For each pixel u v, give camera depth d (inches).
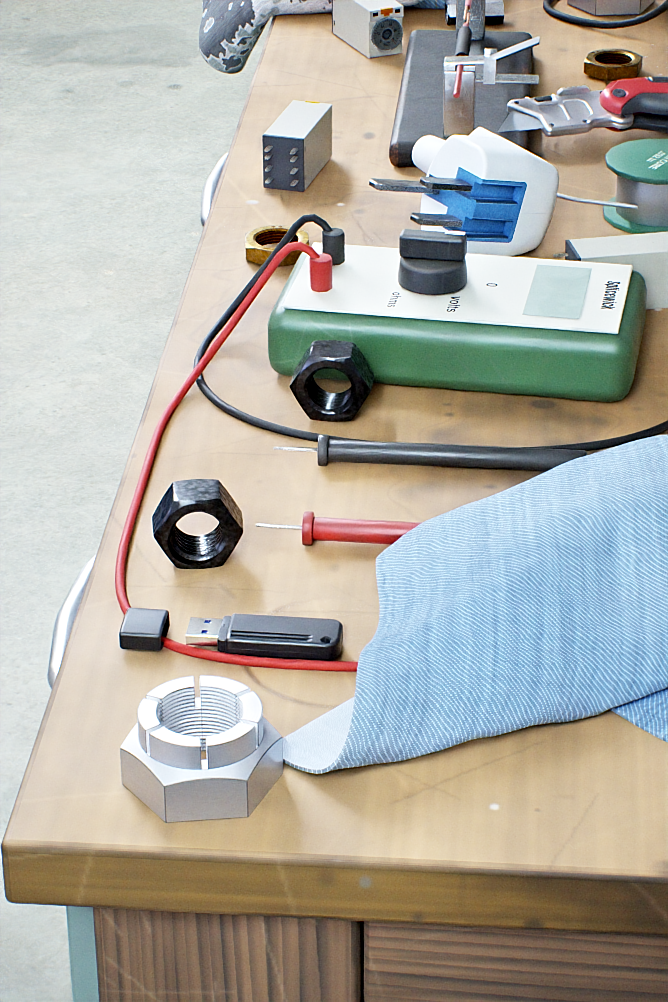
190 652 35.11
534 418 41.32
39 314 125.84
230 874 31.42
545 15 58.83
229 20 59.31
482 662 33.30
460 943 32.19
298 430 40.72
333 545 37.82
